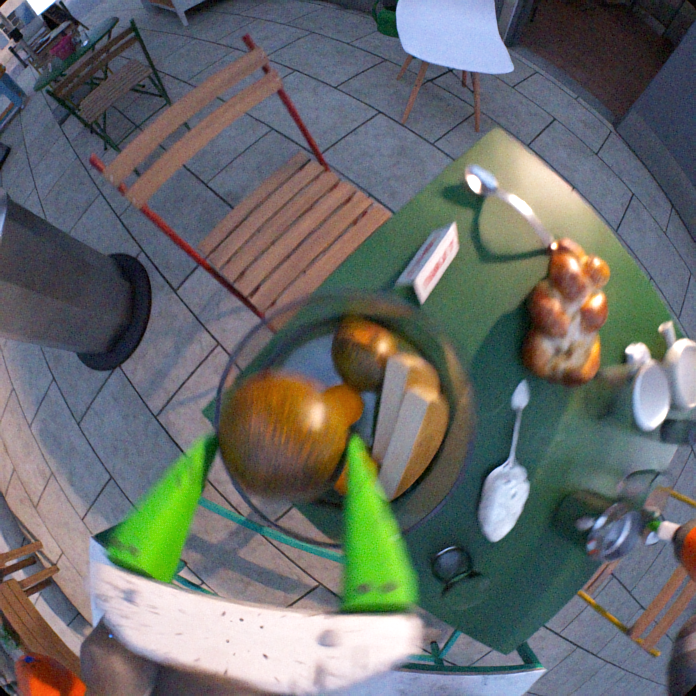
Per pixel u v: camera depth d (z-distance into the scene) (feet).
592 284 1.286
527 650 1.656
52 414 3.882
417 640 3.251
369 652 0.217
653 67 4.695
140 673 0.992
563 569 1.254
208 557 3.539
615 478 1.305
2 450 3.854
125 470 3.731
